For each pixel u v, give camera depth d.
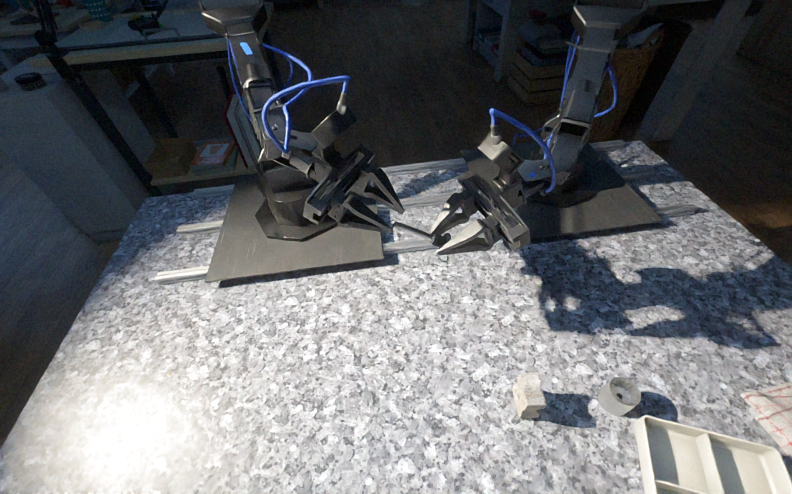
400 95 3.009
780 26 2.968
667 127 2.293
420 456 0.516
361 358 0.624
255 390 0.592
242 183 0.959
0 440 1.219
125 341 0.666
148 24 1.391
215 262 0.761
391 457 0.516
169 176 1.758
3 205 2.149
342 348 0.639
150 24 1.395
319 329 0.668
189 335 0.670
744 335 0.627
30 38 2.238
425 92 3.032
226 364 0.626
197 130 2.716
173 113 2.936
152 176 1.743
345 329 0.666
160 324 0.689
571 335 0.640
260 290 0.737
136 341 0.665
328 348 0.640
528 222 0.810
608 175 0.921
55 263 1.794
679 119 2.261
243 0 0.593
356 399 0.576
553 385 0.579
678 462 0.496
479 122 2.634
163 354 0.644
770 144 2.287
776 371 0.581
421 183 0.971
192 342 0.659
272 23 4.698
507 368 0.602
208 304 0.718
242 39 0.561
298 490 0.493
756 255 0.751
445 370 0.604
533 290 0.711
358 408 0.566
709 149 2.274
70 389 0.606
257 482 0.501
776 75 2.999
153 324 0.690
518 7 2.795
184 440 0.543
